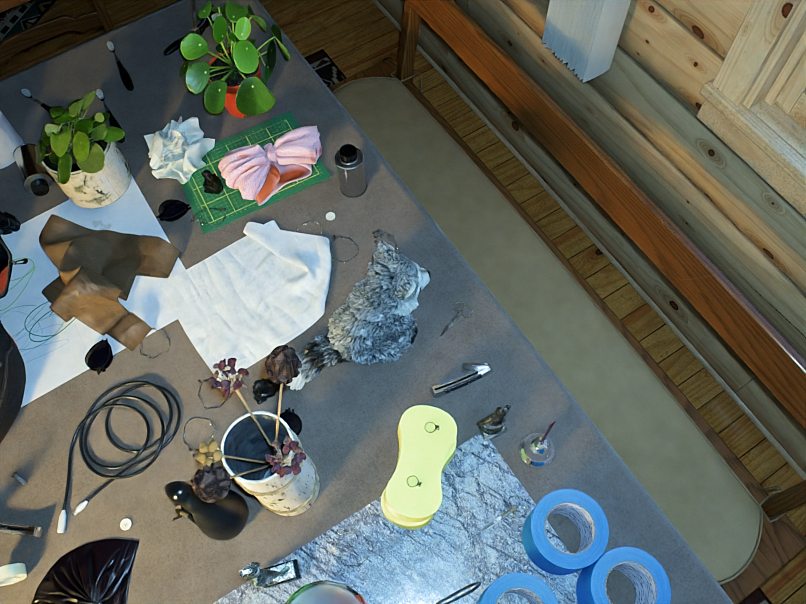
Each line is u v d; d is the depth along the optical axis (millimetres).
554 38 1668
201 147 1501
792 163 1356
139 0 2909
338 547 1148
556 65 1973
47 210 1482
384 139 1878
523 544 1139
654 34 1562
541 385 1266
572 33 1611
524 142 2346
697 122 1609
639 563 1028
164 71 1662
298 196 1479
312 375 1262
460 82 2529
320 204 1468
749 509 1424
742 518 1414
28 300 1380
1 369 1211
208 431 1246
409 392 1271
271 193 1473
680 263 1333
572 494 1079
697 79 1514
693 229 1793
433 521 1164
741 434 1983
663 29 1537
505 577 1025
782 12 1216
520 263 1691
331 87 2022
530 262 1692
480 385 1274
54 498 1196
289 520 1171
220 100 1437
